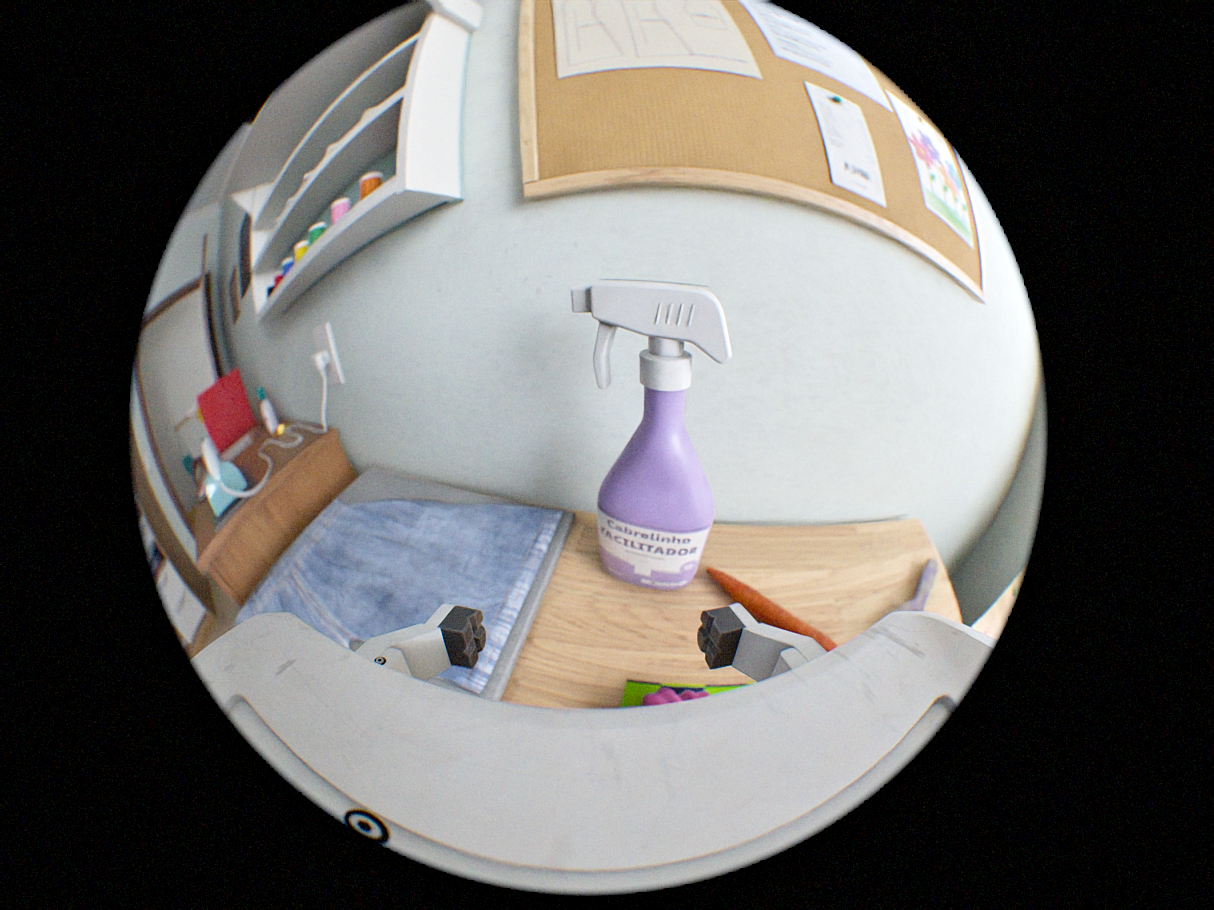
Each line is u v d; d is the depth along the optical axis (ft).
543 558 0.915
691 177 0.514
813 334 0.665
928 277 0.360
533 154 0.558
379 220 0.633
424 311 0.961
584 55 0.318
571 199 0.662
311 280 0.905
